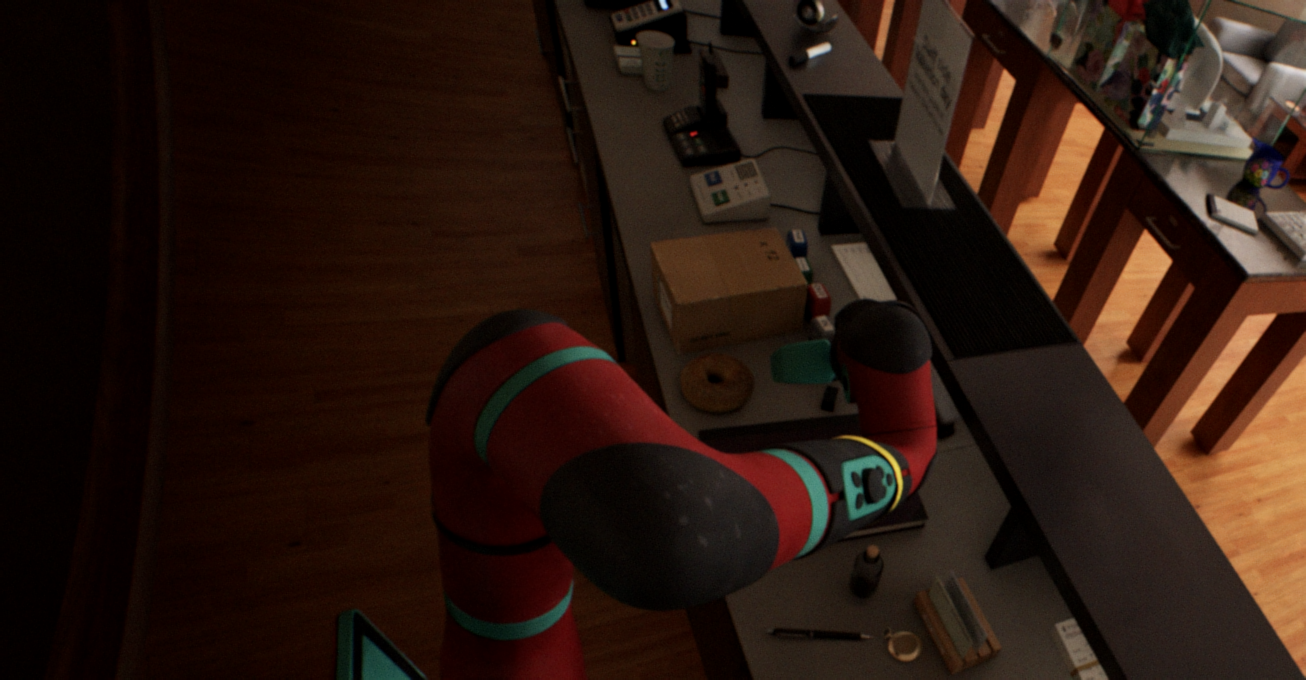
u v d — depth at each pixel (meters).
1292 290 1.999
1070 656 1.045
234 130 2.089
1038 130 2.504
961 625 0.954
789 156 1.552
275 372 1.704
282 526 1.513
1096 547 0.920
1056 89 2.387
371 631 0.480
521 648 0.616
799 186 1.499
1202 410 2.935
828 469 0.566
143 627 1.341
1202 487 2.671
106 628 1.296
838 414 1.180
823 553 1.027
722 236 1.170
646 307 1.166
